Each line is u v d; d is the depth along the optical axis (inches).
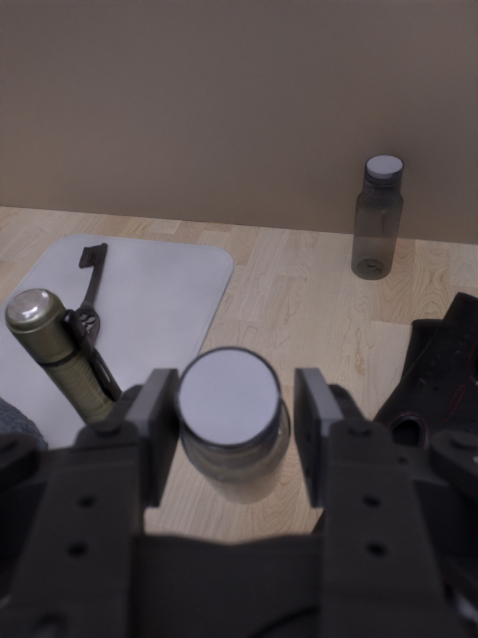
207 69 13.34
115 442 3.32
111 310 15.25
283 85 13.08
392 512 2.21
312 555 2.26
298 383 4.82
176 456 11.70
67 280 16.56
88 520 2.16
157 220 18.56
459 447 3.17
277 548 2.35
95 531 2.09
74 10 13.08
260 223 17.32
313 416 3.82
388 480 2.48
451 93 11.99
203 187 16.76
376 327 13.60
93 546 1.99
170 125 15.14
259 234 17.15
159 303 15.18
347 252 15.89
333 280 15.09
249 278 15.66
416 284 14.52
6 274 17.51
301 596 2.01
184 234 17.73
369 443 3.28
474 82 11.63
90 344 8.61
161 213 18.38
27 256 18.09
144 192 17.77
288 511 10.46
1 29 14.16
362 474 2.54
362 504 2.28
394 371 12.53
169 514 10.75
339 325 13.82
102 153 16.86
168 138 15.55
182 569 2.17
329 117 13.42
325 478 3.60
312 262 15.78
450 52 11.27
